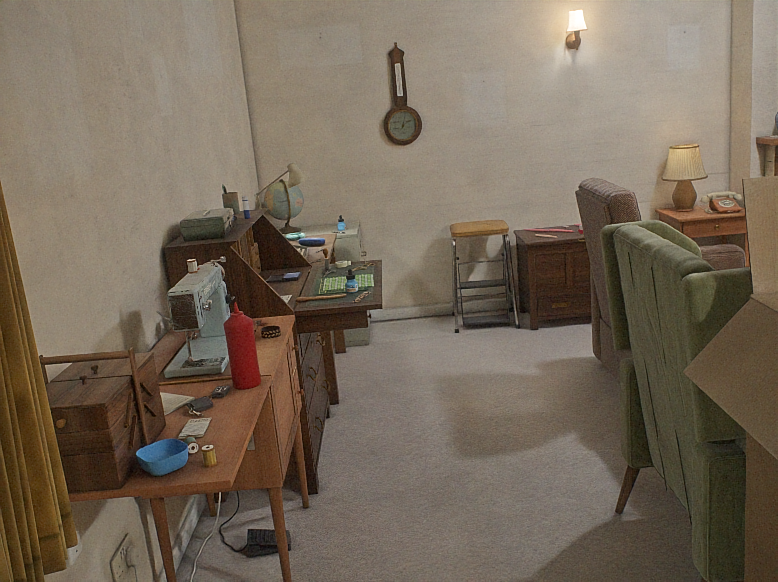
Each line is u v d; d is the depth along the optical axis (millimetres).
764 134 4739
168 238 2942
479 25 4852
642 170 5082
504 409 3680
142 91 2789
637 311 2290
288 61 4890
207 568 2633
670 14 4850
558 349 4418
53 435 1444
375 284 3182
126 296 2431
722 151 5059
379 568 2542
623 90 4958
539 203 5126
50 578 1769
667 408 2233
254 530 2738
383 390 4058
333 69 4905
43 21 2009
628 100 4973
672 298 1983
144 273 2625
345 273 3425
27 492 1321
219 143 4002
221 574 2591
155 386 1878
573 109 4983
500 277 5244
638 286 2242
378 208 5121
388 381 4177
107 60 2458
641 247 2189
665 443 2353
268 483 2310
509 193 5108
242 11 4815
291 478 3205
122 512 2234
